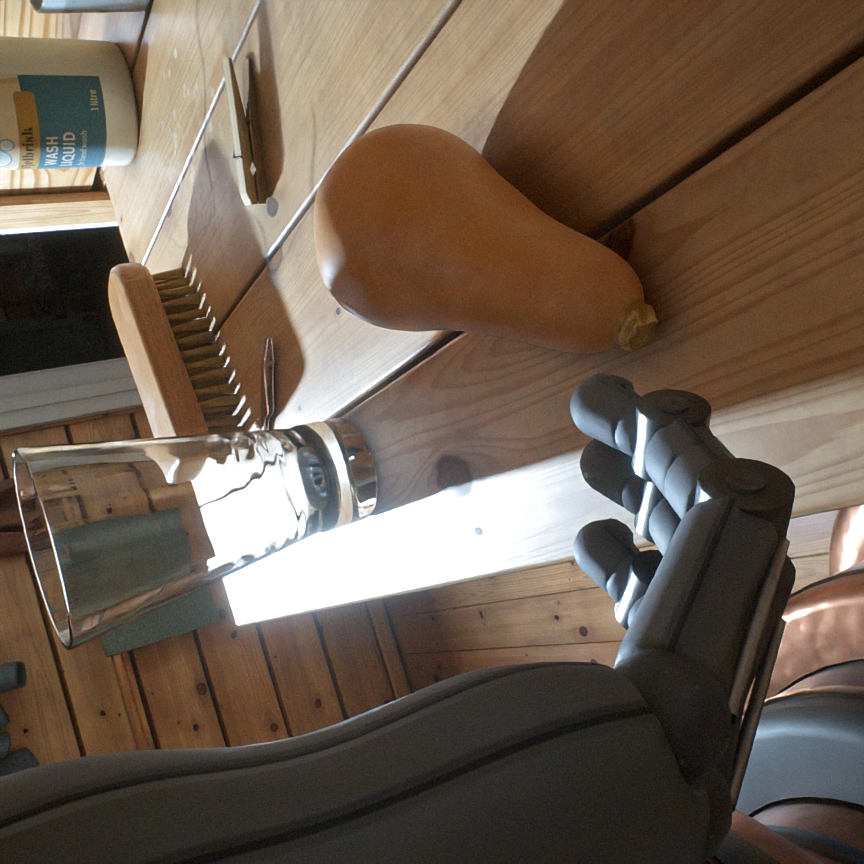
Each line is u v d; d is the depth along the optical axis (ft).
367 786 0.232
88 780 0.217
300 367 1.517
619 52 0.778
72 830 0.204
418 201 0.822
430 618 6.247
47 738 5.480
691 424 0.423
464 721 0.248
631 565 0.498
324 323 1.399
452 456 1.164
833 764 1.331
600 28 0.790
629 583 0.498
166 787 0.218
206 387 1.813
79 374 5.993
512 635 5.390
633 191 0.800
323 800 0.227
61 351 12.548
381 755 0.240
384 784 0.233
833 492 0.696
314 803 0.226
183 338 1.834
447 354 1.120
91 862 0.199
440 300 0.841
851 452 0.675
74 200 3.000
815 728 1.352
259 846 0.213
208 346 1.846
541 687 0.260
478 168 0.853
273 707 6.236
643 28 0.750
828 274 0.658
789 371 0.705
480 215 0.813
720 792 0.312
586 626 4.748
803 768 1.382
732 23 0.679
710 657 0.295
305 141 1.315
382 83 1.106
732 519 0.353
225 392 1.824
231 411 1.874
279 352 1.581
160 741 5.806
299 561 1.732
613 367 0.873
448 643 6.105
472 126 0.974
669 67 0.737
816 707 1.376
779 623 0.406
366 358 1.306
